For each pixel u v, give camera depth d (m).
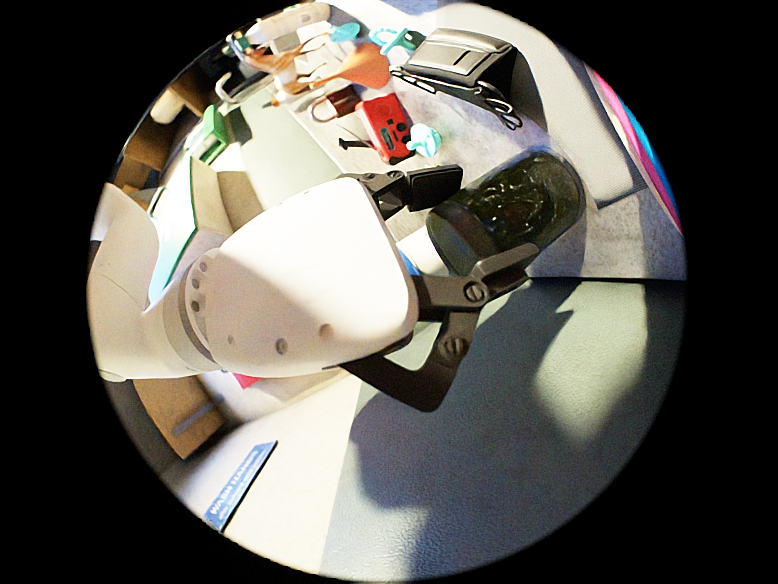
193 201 0.211
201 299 0.060
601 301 0.088
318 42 0.097
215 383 0.363
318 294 0.059
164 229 0.202
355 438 0.155
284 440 0.203
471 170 0.193
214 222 0.272
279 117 0.327
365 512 0.056
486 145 0.141
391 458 0.108
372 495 0.073
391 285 0.060
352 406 0.229
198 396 0.320
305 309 0.057
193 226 0.205
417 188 0.103
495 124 0.108
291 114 0.328
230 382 0.362
